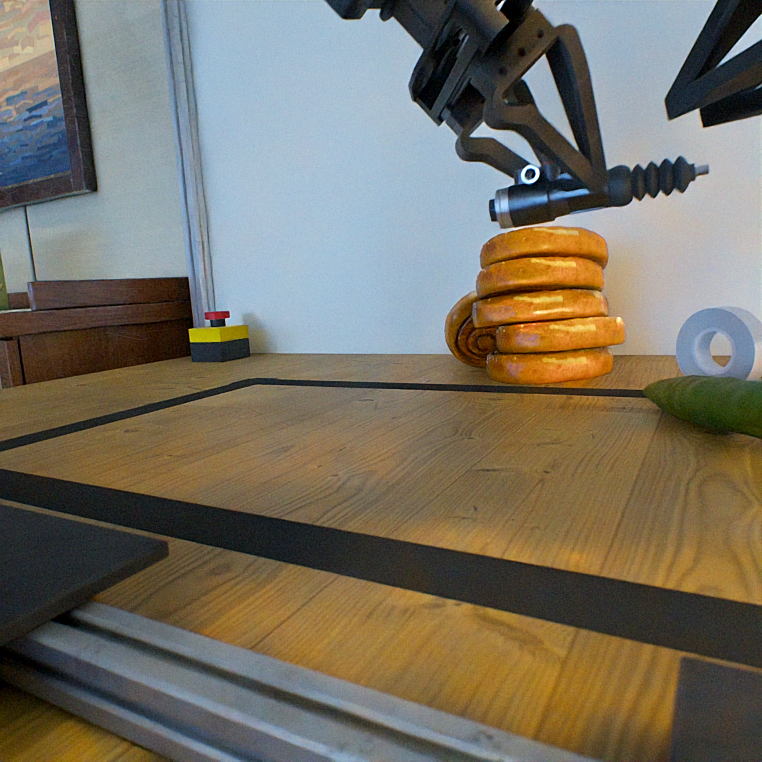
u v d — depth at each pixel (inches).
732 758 3.98
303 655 7.10
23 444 18.63
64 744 5.90
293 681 5.39
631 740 5.53
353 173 36.06
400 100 33.89
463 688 6.37
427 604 8.06
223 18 38.78
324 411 20.95
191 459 15.85
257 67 38.13
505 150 14.34
